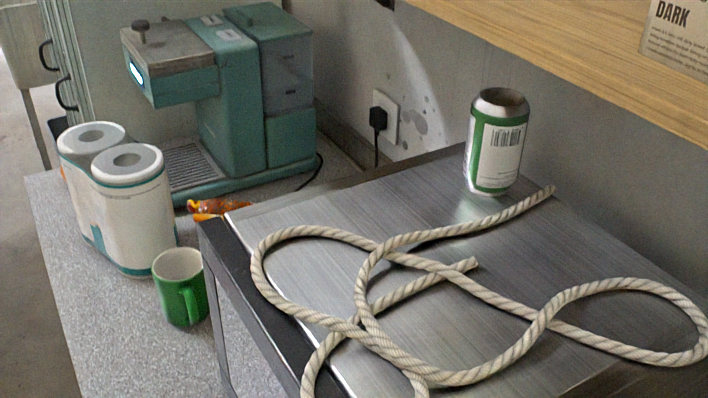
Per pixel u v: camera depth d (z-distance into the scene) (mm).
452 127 1030
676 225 707
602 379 512
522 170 910
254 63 1110
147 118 1389
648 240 747
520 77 860
